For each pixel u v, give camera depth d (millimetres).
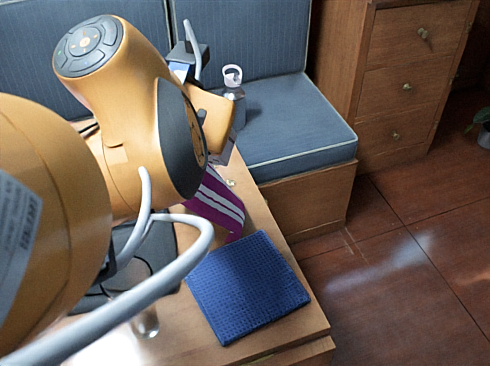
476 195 1791
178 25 1318
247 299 654
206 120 486
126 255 243
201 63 524
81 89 357
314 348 633
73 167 164
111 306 109
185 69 530
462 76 2275
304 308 654
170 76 437
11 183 124
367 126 1668
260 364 617
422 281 1509
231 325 623
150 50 395
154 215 381
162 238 707
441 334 1369
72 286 158
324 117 1431
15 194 124
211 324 627
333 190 1492
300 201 1469
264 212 784
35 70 1245
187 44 529
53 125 169
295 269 702
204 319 642
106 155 364
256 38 1440
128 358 598
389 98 1603
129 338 619
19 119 150
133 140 360
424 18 1397
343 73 1534
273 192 1387
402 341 1357
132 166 362
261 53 1486
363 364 1307
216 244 736
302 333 627
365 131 1683
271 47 1483
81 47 359
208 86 1507
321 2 1541
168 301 662
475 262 1560
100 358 597
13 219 120
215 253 710
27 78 1252
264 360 621
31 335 136
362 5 1308
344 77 1535
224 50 1428
